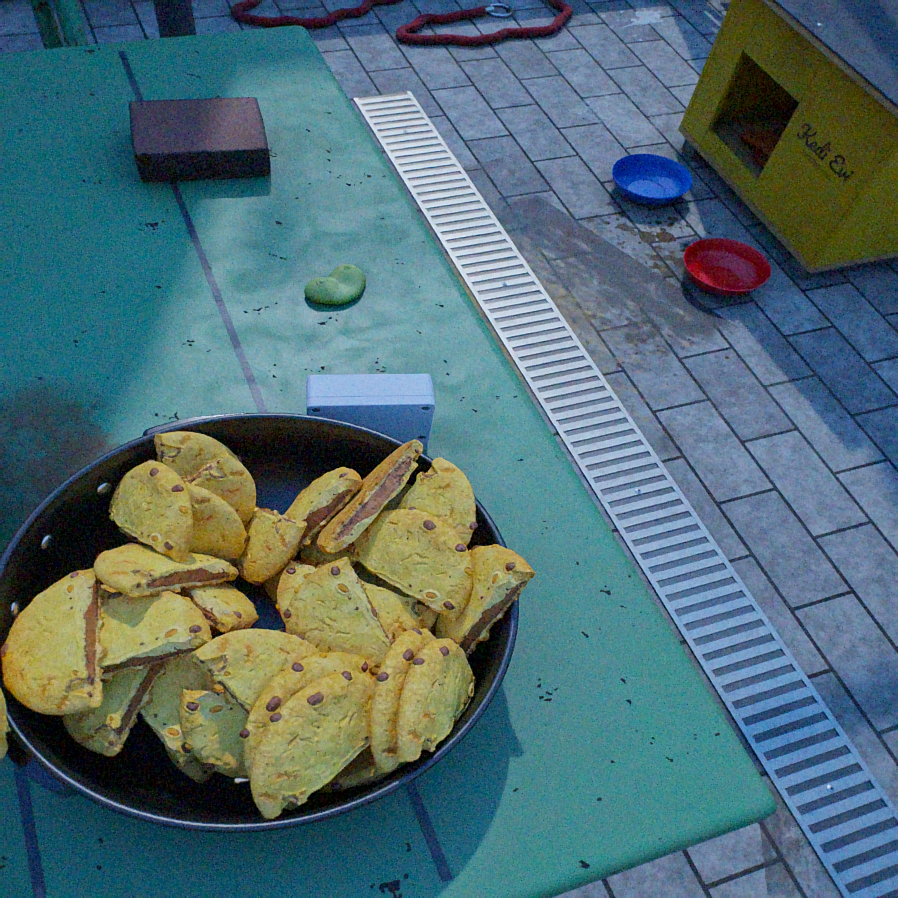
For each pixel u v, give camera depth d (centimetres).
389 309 52.8
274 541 37.7
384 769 32.1
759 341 153.3
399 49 197.9
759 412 143.8
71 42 91.9
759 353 151.6
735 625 120.6
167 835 35.0
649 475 134.2
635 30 210.8
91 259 53.3
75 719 33.7
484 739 38.3
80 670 31.4
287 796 30.6
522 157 178.4
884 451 141.1
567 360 146.9
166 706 34.6
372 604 37.0
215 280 53.1
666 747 38.7
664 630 42.0
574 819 36.6
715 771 38.2
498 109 187.5
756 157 174.7
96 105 62.1
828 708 115.1
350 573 35.6
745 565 126.7
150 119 57.7
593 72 198.7
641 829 36.6
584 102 191.5
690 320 154.9
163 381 48.3
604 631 41.7
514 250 161.4
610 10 215.4
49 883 33.7
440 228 163.3
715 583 124.4
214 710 33.3
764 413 143.7
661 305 156.4
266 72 66.1
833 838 105.2
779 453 139.1
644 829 36.6
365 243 56.0
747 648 119.0
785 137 154.2
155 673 34.9
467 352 51.3
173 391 48.0
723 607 122.1
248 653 32.9
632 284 159.0
